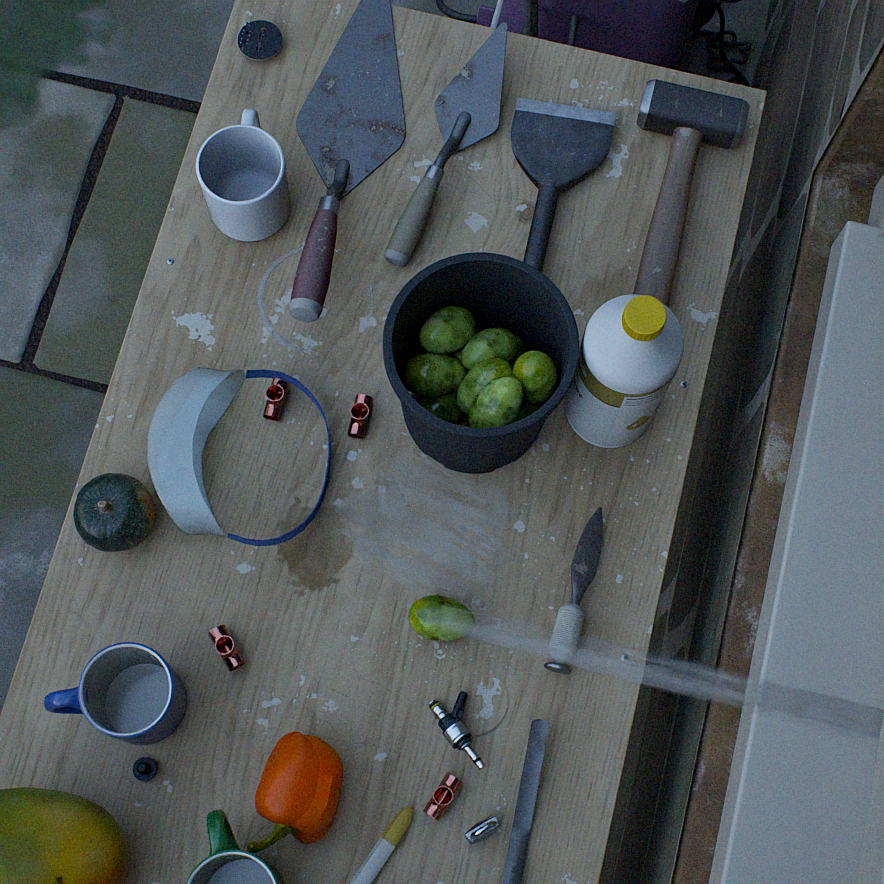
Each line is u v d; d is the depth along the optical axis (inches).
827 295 56.08
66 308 89.29
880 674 51.15
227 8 95.06
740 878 49.22
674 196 58.87
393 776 53.73
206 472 56.65
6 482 86.34
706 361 58.29
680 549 71.37
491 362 52.82
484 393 51.61
